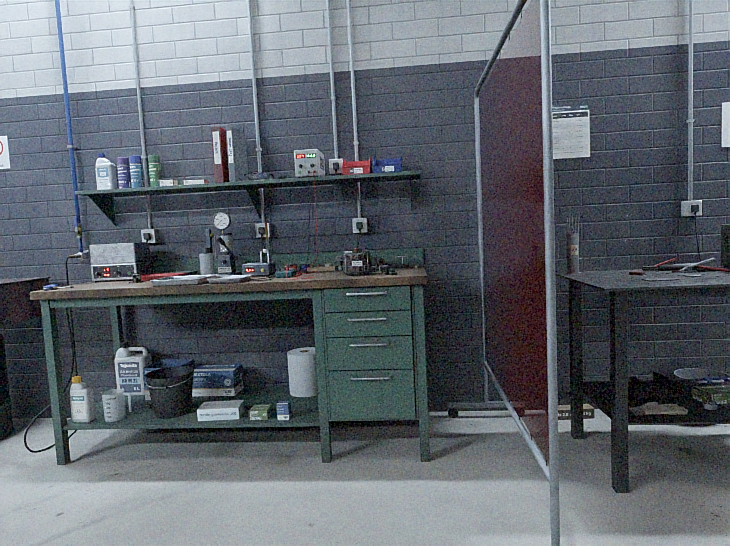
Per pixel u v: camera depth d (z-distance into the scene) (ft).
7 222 10.546
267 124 9.892
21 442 9.570
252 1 9.713
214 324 10.341
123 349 9.973
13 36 10.189
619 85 9.263
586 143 9.390
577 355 8.362
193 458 8.494
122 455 8.756
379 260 8.997
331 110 9.760
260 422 8.193
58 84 10.193
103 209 9.926
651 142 9.299
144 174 10.120
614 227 9.486
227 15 9.778
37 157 10.365
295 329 10.200
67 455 8.555
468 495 6.895
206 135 10.017
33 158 10.375
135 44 9.919
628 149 9.345
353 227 9.754
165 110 10.046
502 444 8.437
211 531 6.350
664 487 6.848
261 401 9.231
